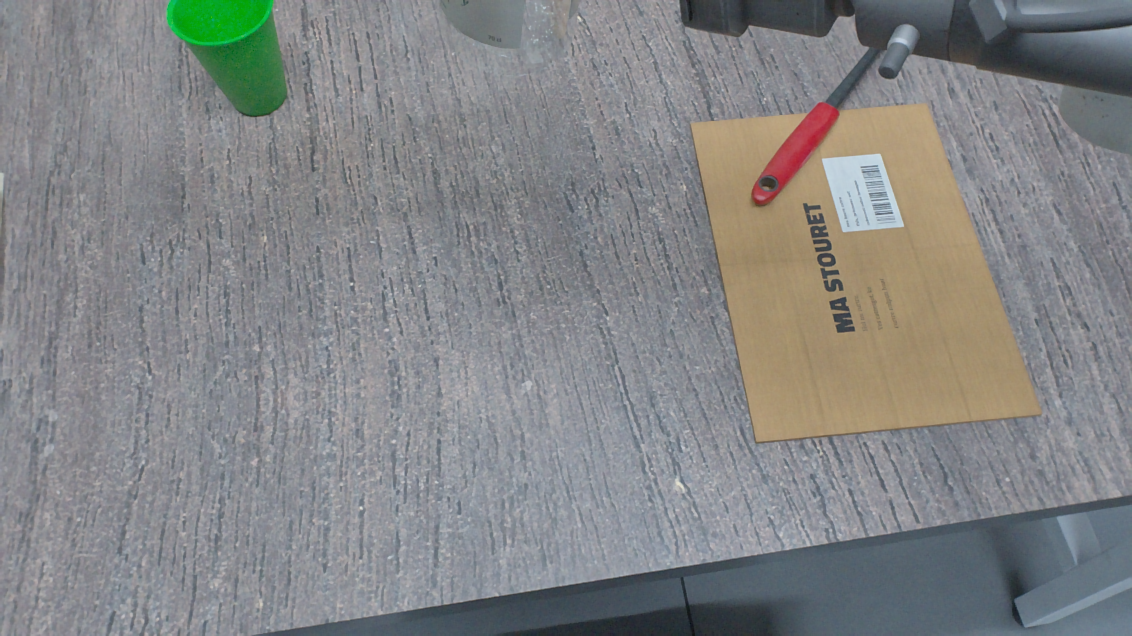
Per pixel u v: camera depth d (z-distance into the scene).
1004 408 0.669
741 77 0.833
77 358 0.702
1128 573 1.068
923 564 1.390
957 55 0.407
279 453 0.663
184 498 0.647
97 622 0.607
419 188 0.776
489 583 0.616
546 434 0.667
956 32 0.392
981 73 0.832
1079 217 0.754
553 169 0.785
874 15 0.406
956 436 0.663
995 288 0.718
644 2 0.881
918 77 0.830
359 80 0.837
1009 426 0.666
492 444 0.664
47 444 0.668
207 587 0.617
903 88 0.824
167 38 0.865
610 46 0.853
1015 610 1.345
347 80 0.837
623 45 0.854
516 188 0.775
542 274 0.734
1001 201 0.763
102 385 0.691
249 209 0.768
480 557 0.625
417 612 0.618
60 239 0.755
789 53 0.847
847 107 0.814
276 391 0.687
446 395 0.683
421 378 0.690
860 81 0.829
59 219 0.765
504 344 0.703
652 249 0.744
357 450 0.663
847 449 0.659
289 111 0.820
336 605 0.610
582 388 0.685
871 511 0.637
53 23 0.876
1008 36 0.349
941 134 0.798
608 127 0.806
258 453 0.663
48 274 0.739
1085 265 0.732
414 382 0.689
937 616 1.353
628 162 0.787
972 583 1.376
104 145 0.803
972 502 0.639
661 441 0.664
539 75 0.837
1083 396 0.677
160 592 0.616
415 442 0.666
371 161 0.791
